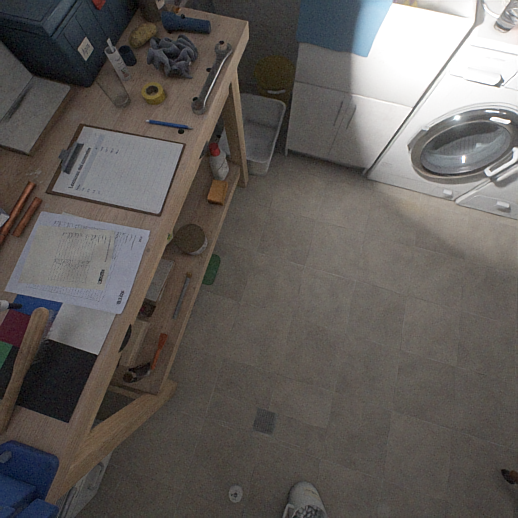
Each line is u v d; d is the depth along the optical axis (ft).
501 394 4.195
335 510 3.765
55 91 2.141
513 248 4.880
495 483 3.865
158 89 2.155
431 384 4.231
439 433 4.040
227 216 5.032
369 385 4.222
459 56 2.799
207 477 3.868
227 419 4.078
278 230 4.957
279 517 3.739
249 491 3.823
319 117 4.107
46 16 1.772
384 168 4.765
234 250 4.843
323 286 4.665
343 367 4.295
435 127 3.521
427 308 4.567
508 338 4.434
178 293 3.817
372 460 3.937
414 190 5.135
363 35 2.829
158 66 2.177
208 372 4.264
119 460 3.921
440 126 3.469
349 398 4.168
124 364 3.378
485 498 3.813
